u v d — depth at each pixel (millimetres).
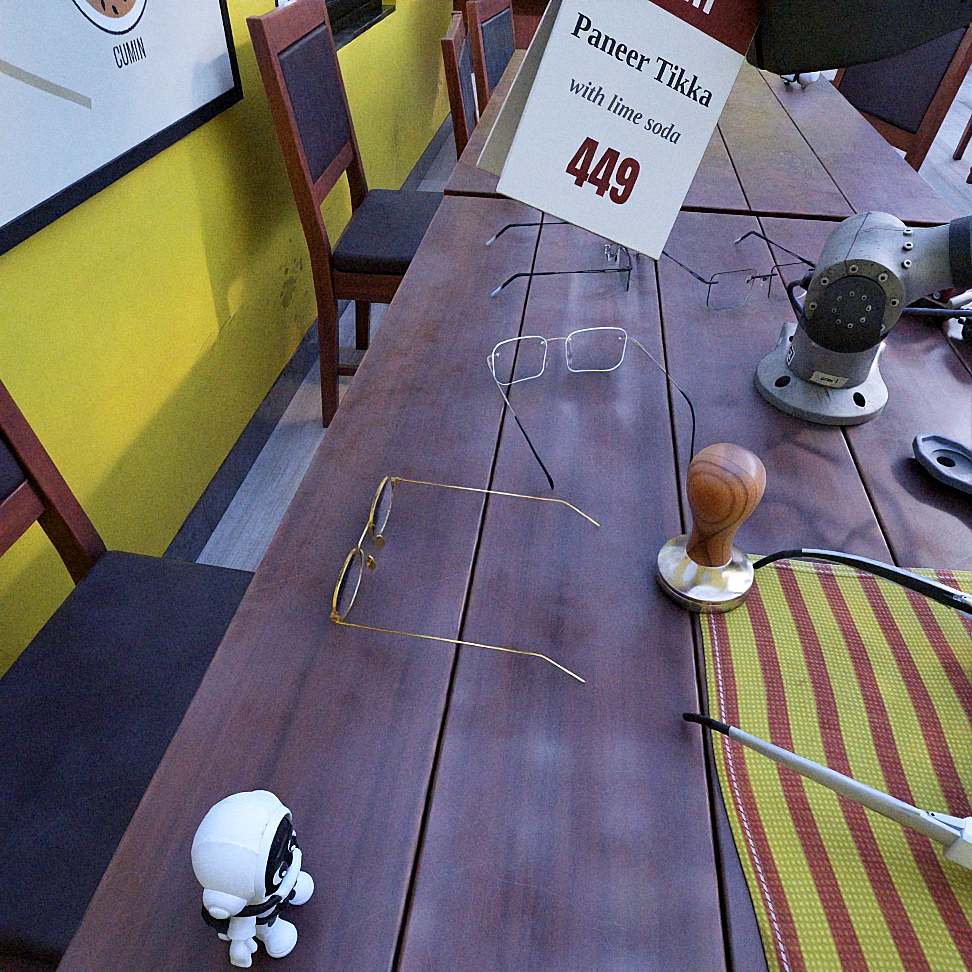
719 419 596
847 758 371
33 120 913
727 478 388
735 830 342
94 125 1027
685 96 374
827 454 563
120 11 1058
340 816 344
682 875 327
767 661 415
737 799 353
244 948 279
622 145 375
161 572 856
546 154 367
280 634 423
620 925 311
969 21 368
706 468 395
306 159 1458
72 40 967
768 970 300
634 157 379
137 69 1111
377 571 462
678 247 858
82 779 665
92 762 677
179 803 347
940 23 366
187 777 357
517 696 395
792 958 302
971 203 3187
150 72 1144
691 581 437
